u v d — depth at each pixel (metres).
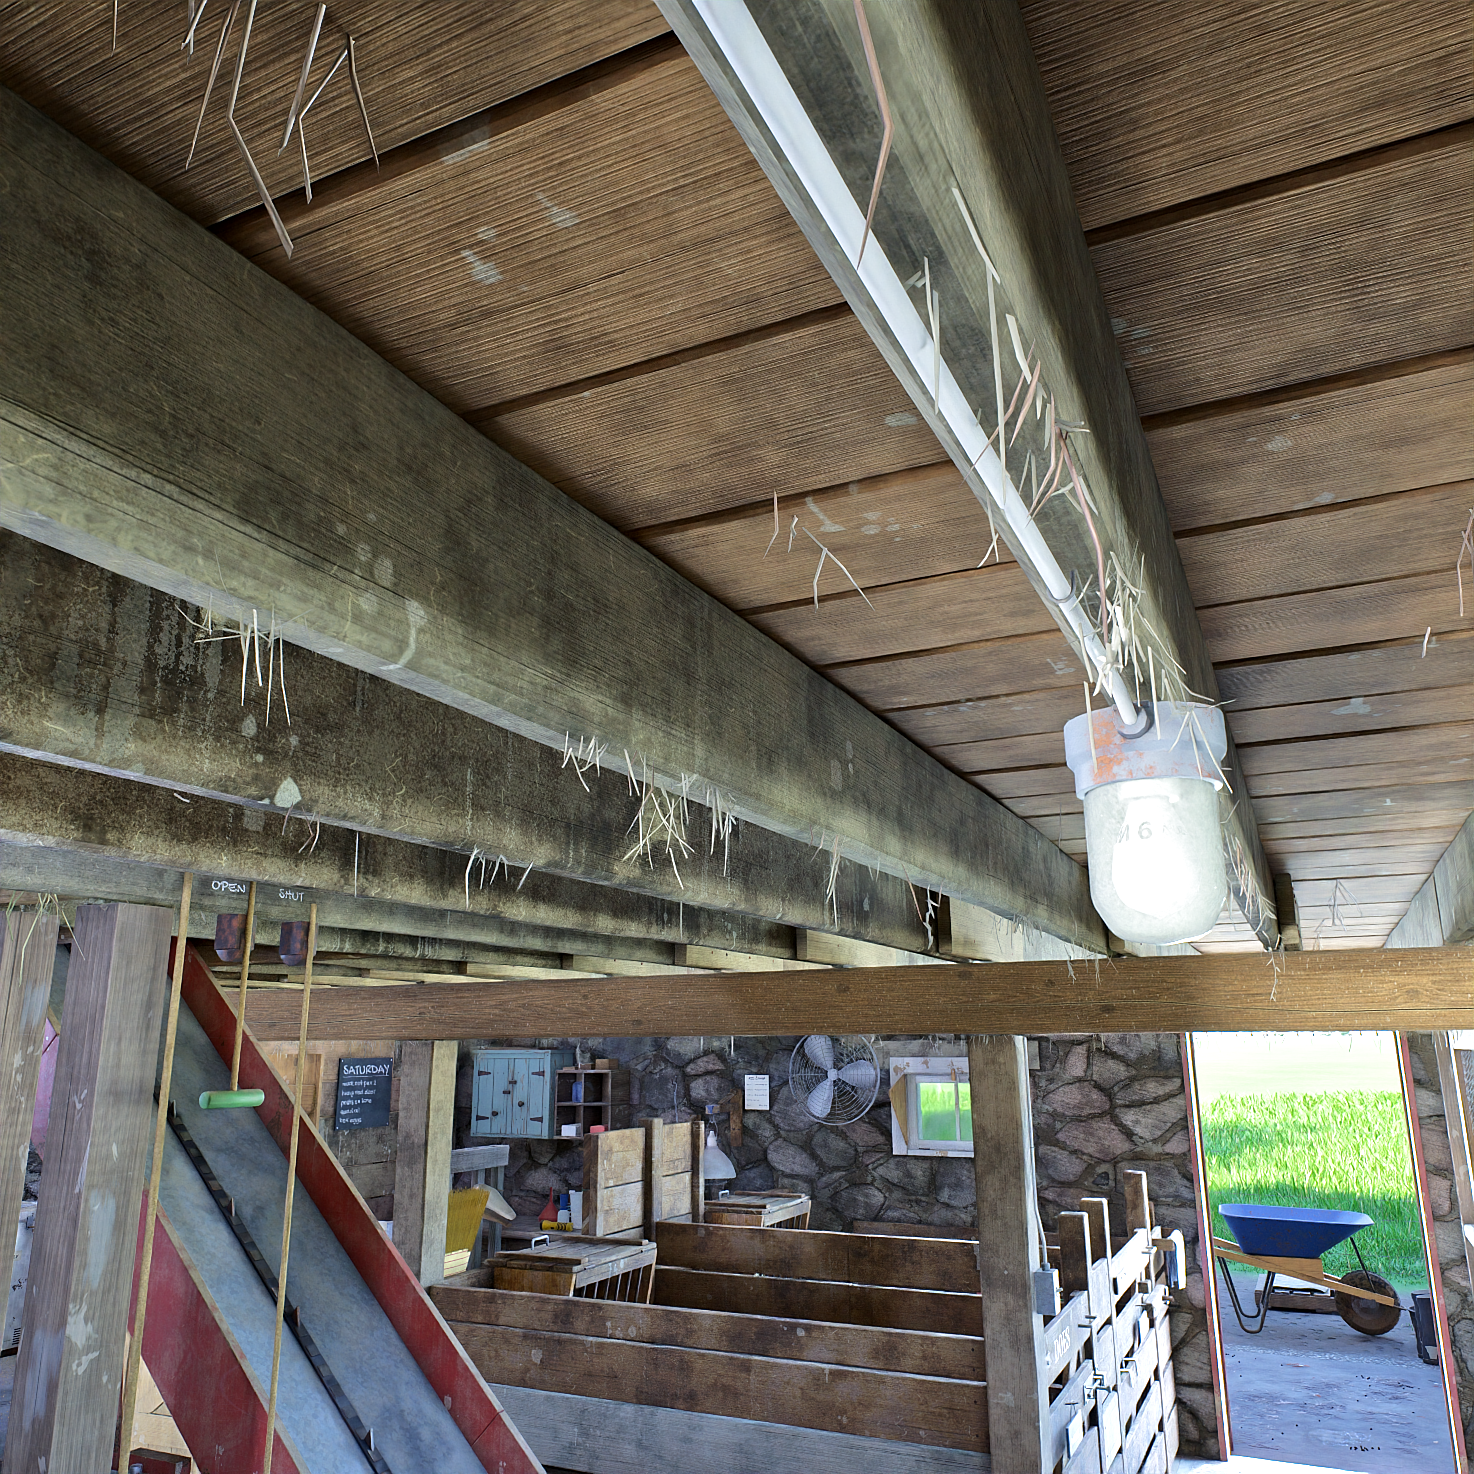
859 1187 6.464
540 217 0.621
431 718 1.331
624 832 1.683
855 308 0.383
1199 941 5.115
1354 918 4.201
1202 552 1.049
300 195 0.617
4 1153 1.849
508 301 0.691
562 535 0.874
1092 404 0.556
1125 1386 4.444
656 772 0.981
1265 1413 6.132
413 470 0.727
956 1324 4.593
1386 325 0.723
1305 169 0.603
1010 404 0.427
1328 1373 6.865
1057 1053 6.166
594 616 0.902
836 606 1.172
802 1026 3.440
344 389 0.678
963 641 1.276
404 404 0.726
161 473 0.557
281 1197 2.764
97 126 0.556
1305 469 0.897
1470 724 1.626
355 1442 2.314
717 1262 5.073
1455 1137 5.277
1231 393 0.798
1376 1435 5.779
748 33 0.255
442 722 1.347
